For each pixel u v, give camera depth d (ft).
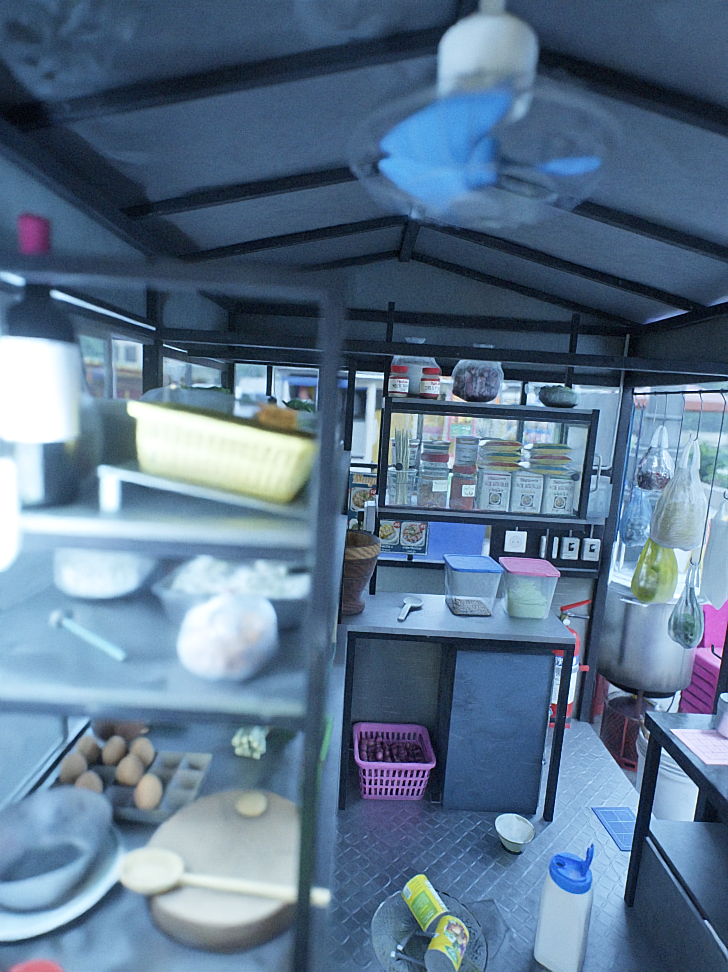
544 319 7.074
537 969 4.305
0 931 2.162
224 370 6.854
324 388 1.751
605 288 6.117
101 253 3.576
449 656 6.058
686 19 2.391
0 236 2.592
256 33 2.608
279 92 3.115
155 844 2.531
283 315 6.966
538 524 5.501
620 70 2.805
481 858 5.338
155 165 3.706
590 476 5.422
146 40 2.530
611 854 5.485
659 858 4.562
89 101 2.835
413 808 5.945
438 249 6.526
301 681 2.147
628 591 8.005
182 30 2.506
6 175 2.608
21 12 2.251
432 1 2.596
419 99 1.853
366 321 7.028
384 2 2.549
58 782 3.019
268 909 2.244
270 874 2.411
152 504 2.237
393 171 2.557
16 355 1.878
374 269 6.981
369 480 7.300
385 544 7.435
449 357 4.435
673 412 10.791
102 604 2.786
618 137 2.017
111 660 2.220
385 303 7.045
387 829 5.629
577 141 3.526
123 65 2.671
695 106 2.836
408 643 6.629
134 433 2.768
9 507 1.528
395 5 2.581
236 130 3.440
